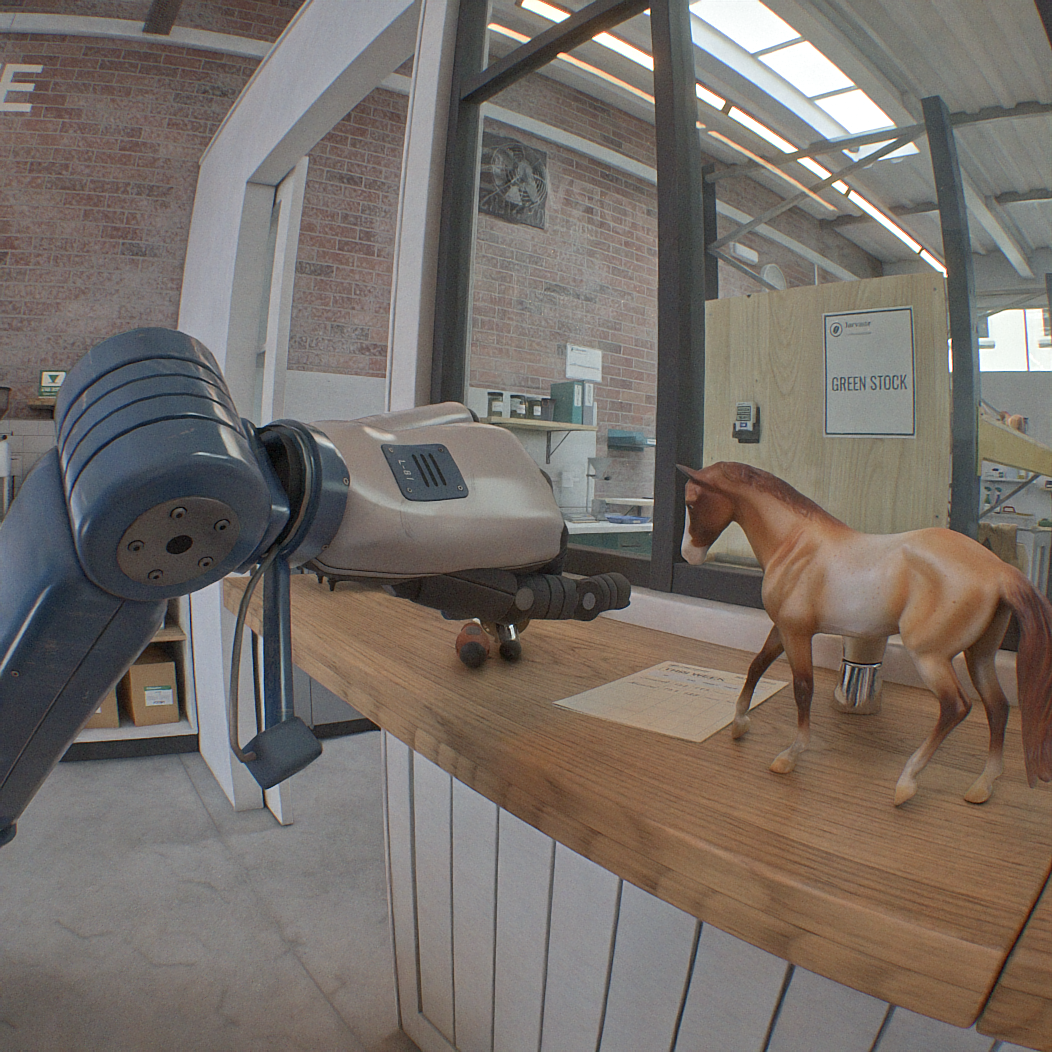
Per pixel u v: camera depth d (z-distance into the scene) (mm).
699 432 720
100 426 211
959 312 1556
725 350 2189
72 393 224
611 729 398
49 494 233
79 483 207
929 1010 167
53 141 2402
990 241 5800
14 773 282
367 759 2734
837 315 1851
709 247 2273
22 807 313
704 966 610
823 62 3833
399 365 1106
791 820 273
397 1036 1164
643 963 679
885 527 1753
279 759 231
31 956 1100
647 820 286
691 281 703
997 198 4682
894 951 185
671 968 645
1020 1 2208
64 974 1086
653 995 662
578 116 4297
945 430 1602
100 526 203
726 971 587
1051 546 2753
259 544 274
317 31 1610
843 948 202
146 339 236
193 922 1456
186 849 1820
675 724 403
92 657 256
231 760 2124
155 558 230
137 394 218
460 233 1060
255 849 1903
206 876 1694
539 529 372
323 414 3417
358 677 515
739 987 571
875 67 3223
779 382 2029
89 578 221
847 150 4718
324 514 291
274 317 2024
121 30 2445
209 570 255
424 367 1074
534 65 922
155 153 2738
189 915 1483
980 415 1574
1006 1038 139
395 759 1130
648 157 4718
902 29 2855
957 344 1570
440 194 1066
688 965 628
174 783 2260
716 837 263
